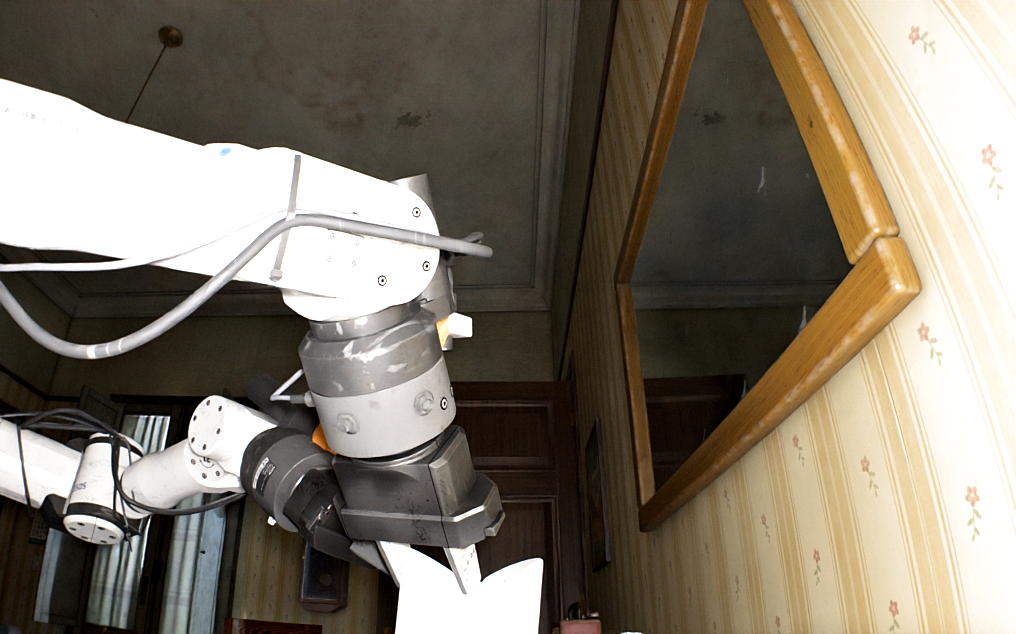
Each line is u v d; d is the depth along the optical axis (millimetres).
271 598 3771
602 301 2135
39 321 4447
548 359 4659
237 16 2648
